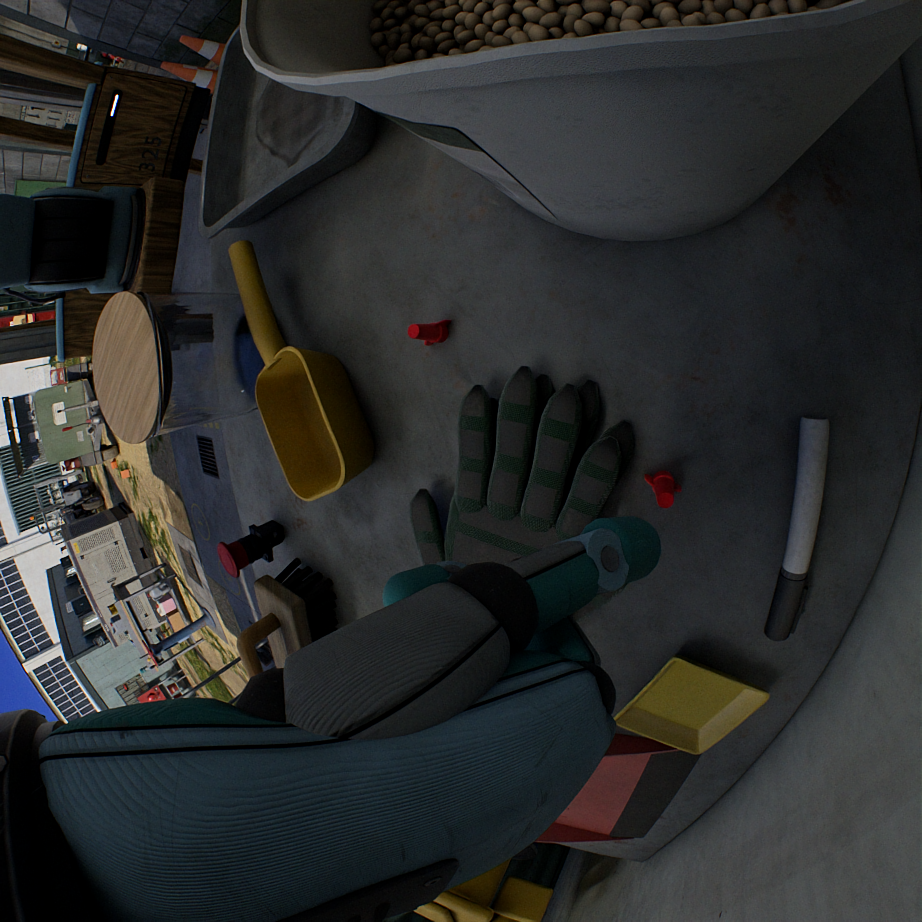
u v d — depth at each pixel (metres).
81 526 3.737
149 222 0.285
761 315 0.137
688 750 0.191
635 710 0.219
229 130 0.240
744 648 0.177
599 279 0.172
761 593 0.167
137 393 0.211
